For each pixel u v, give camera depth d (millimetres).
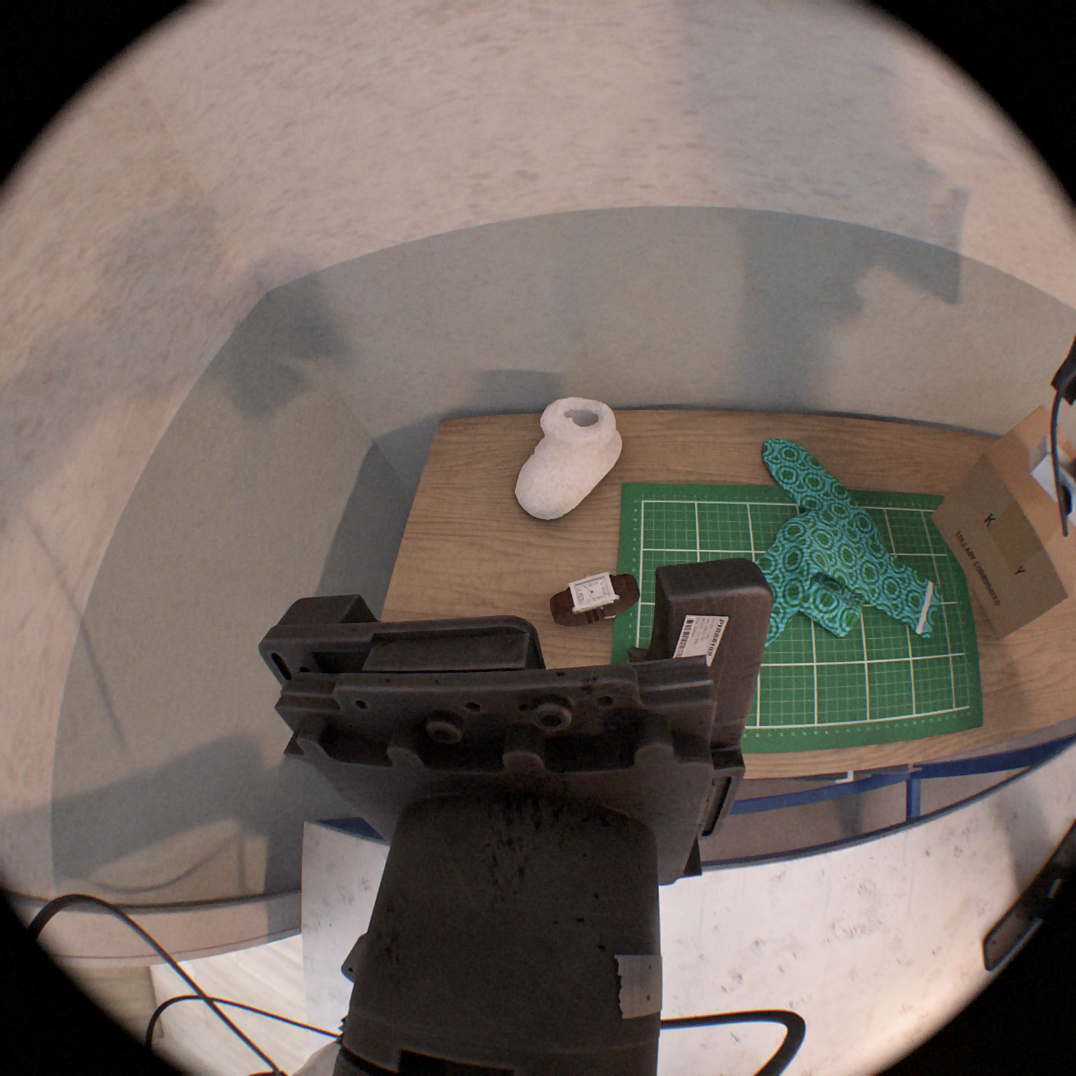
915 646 278
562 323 392
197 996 123
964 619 270
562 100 201
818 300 304
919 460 355
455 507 453
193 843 265
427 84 191
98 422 215
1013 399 288
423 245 327
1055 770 165
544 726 61
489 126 225
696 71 160
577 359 431
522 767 63
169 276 248
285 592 440
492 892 52
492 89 196
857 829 724
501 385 479
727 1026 177
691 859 96
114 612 236
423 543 441
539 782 65
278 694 419
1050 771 168
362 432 573
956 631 268
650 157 233
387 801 77
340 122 214
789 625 320
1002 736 207
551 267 338
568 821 64
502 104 208
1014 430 226
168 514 292
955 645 263
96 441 215
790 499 371
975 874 164
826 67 118
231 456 360
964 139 101
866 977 158
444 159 252
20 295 112
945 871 184
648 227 288
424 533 446
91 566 217
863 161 175
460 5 129
